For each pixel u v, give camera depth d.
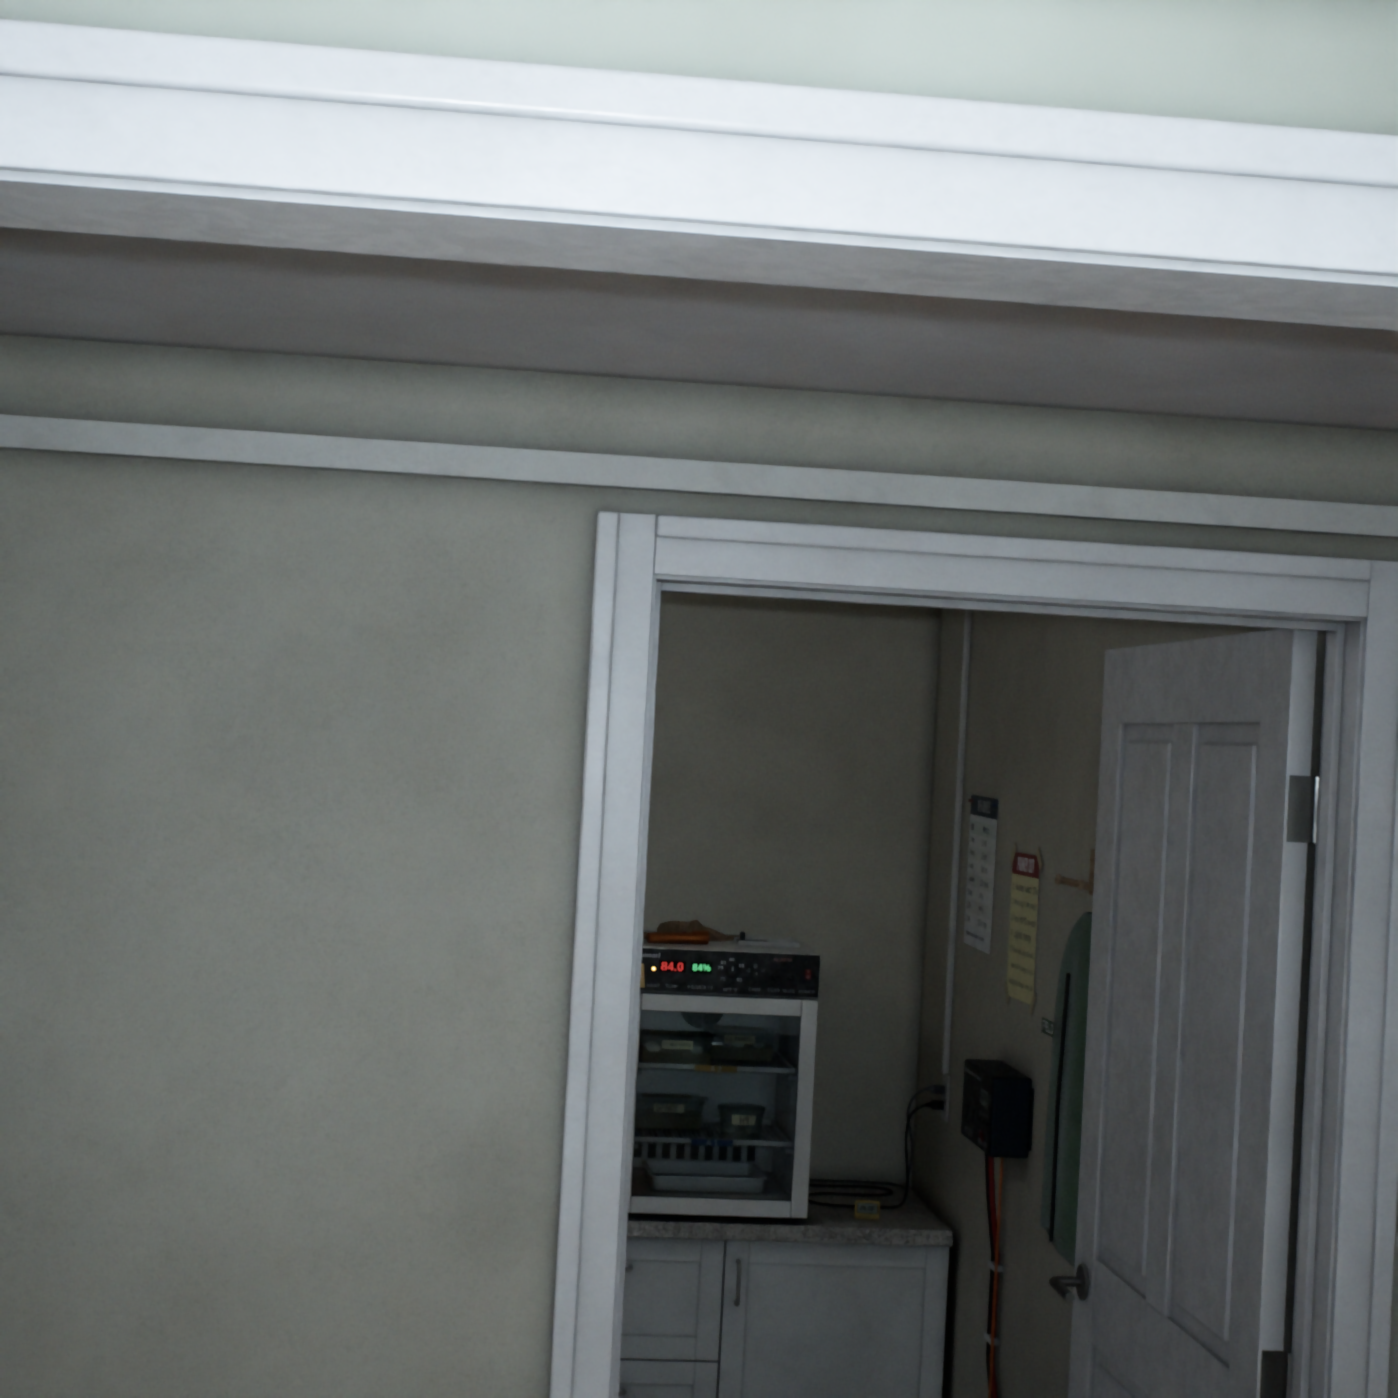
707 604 6.059
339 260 2.266
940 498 2.926
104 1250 2.828
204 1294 2.840
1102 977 3.947
